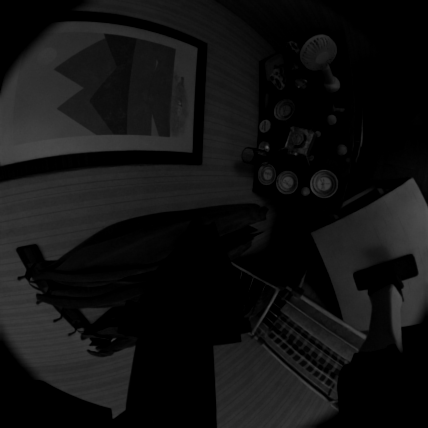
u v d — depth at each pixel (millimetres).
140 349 52
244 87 433
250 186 629
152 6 144
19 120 110
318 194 371
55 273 162
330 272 345
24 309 173
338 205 329
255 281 697
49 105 145
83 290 189
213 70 342
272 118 469
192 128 372
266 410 219
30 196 181
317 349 308
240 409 244
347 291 286
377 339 61
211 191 503
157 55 232
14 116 97
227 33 298
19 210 165
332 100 262
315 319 359
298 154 388
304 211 847
